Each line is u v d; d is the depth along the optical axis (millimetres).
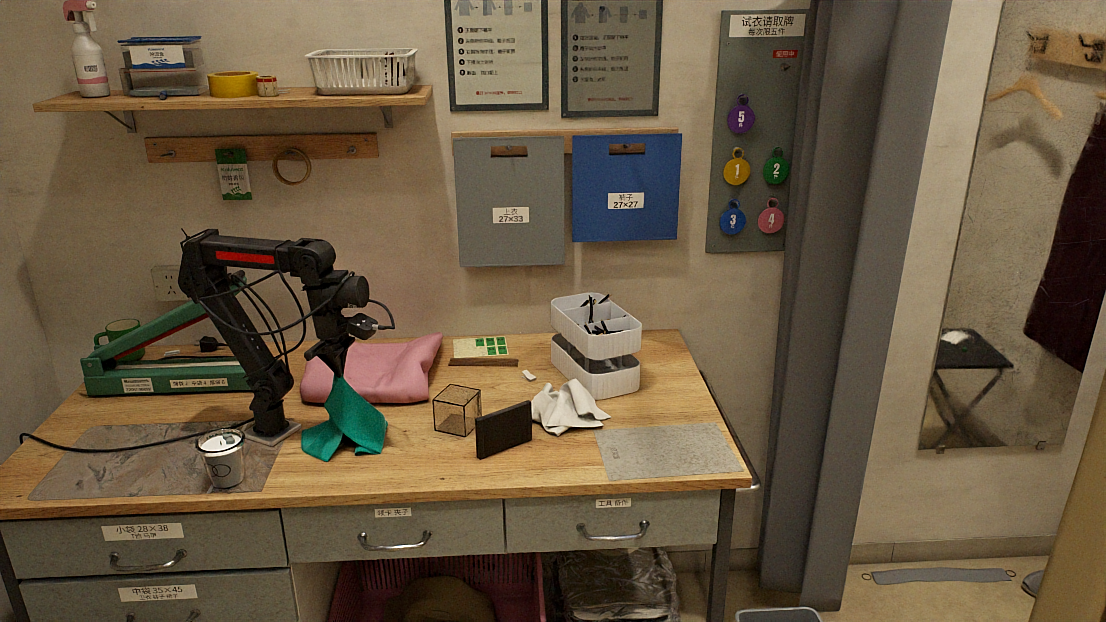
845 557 2199
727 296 2239
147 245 2088
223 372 1921
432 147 2035
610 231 2104
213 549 1621
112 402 1906
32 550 1597
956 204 2175
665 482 1598
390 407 1873
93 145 1985
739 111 2011
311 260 1553
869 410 2029
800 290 1982
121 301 2142
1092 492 1231
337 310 1610
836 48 1756
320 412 1855
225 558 1631
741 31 1957
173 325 1886
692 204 2132
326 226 2097
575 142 2013
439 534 1639
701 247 2179
